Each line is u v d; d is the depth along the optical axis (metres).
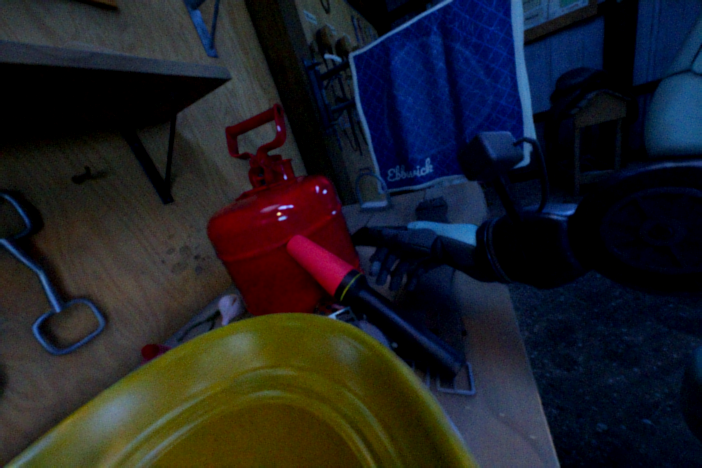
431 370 0.274
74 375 0.399
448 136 0.833
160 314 0.516
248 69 0.839
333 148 1.052
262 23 0.879
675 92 0.122
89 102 0.357
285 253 0.353
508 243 0.190
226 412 0.223
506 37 0.654
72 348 0.389
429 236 0.258
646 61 2.119
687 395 0.270
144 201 0.518
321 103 1.001
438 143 0.856
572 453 0.783
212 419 0.221
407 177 0.921
